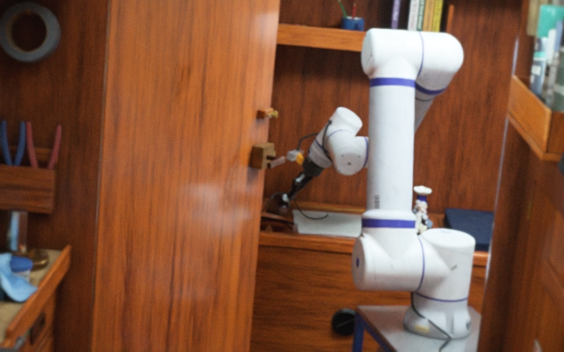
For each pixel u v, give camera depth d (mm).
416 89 3812
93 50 2504
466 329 3707
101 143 2555
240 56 3110
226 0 2986
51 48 2451
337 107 4585
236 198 3232
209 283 3169
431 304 3680
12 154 2552
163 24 2726
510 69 4533
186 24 2822
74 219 2581
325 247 4094
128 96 2641
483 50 4522
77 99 2527
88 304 2620
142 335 2883
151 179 2795
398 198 3640
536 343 2267
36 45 2506
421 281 3645
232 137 3147
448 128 4588
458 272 3658
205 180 3047
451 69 3708
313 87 4572
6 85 2526
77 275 2607
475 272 4101
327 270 4117
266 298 4145
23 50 2509
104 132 2578
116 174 2650
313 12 4514
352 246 4090
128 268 2768
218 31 2975
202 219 3069
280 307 4150
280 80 4571
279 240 4094
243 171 3243
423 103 3883
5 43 2444
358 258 3666
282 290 4137
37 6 2440
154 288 2898
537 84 2086
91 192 2568
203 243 3097
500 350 2611
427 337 3681
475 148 4600
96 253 2635
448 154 4609
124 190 2693
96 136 2542
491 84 4547
